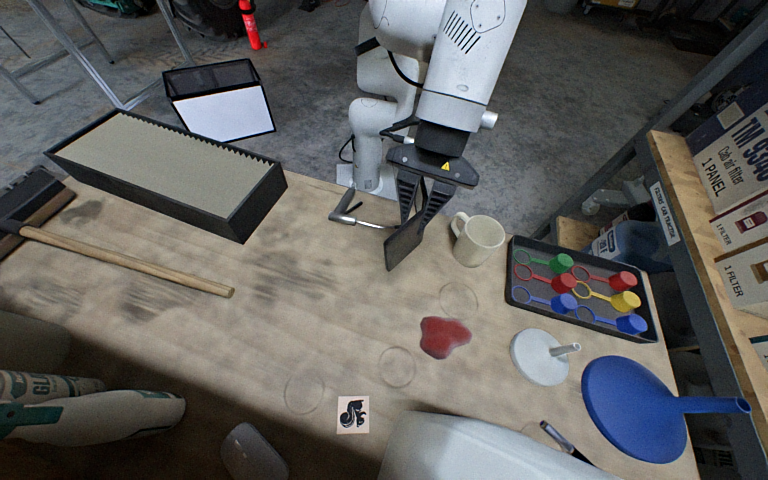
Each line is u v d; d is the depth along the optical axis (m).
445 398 0.455
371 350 0.488
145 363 0.455
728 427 0.432
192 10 2.369
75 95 2.270
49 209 0.581
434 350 0.471
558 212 1.146
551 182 2.061
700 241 0.570
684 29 3.924
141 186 0.554
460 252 0.569
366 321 0.516
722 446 0.554
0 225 0.519
